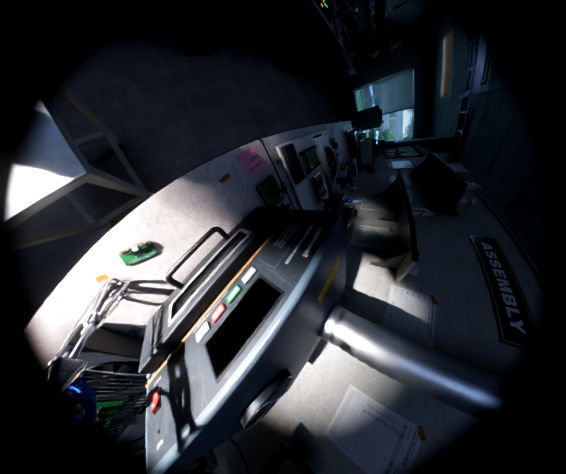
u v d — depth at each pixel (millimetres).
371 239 674
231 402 55
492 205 481
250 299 122
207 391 55
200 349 90
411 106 1650
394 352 131
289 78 1220
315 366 334
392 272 475
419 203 657
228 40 517
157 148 534
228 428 52
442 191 547
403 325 302
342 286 327
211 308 134
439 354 102
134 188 306
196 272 181
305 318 135
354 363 291
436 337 210
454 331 184
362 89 2034
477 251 266
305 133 446
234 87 772
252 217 250
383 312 378
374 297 442
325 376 293
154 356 76
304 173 457
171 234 184
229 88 745
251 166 295
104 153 304
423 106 1472
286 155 345
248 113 973
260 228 197
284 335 101
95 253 85
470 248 298
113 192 393
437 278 333
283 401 258
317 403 227
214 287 142
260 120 1099
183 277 208
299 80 1379
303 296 114
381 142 1934
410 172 972
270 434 168
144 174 516
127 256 124
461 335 162
